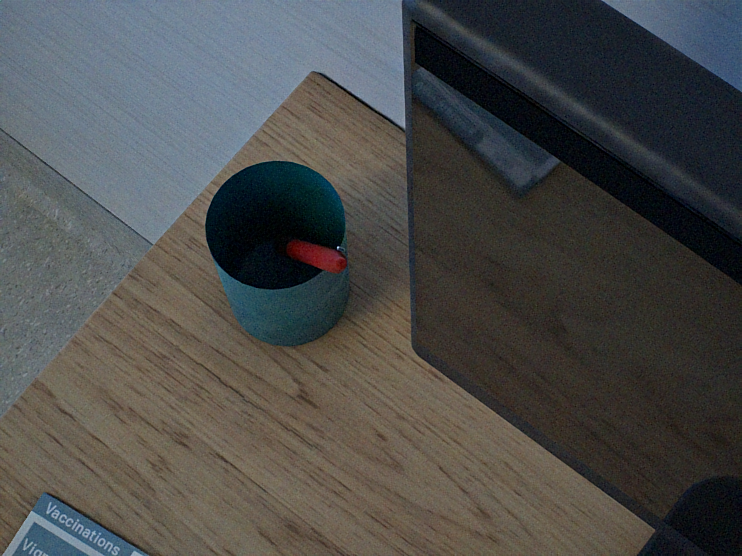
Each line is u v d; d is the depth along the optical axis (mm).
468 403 871
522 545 841
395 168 925
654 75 473
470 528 845
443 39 487
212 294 898
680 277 505
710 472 625
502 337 666
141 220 1556
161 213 1481
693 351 544
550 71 474
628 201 486
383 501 851
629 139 466
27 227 1733
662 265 507
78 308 1696
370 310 892
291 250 844
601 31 479
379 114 946
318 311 849
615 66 474
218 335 889
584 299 573
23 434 870
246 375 880
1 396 1660
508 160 523
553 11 482
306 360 882
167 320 893
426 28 489
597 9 482
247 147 932
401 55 860
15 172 1748
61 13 1204
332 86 946
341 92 944
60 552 841
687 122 467
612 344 589
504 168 530
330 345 885
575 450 721
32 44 1325
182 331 890
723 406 564
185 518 850
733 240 461
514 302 624
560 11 482
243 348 886
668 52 477
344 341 886
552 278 578
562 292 582
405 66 523
